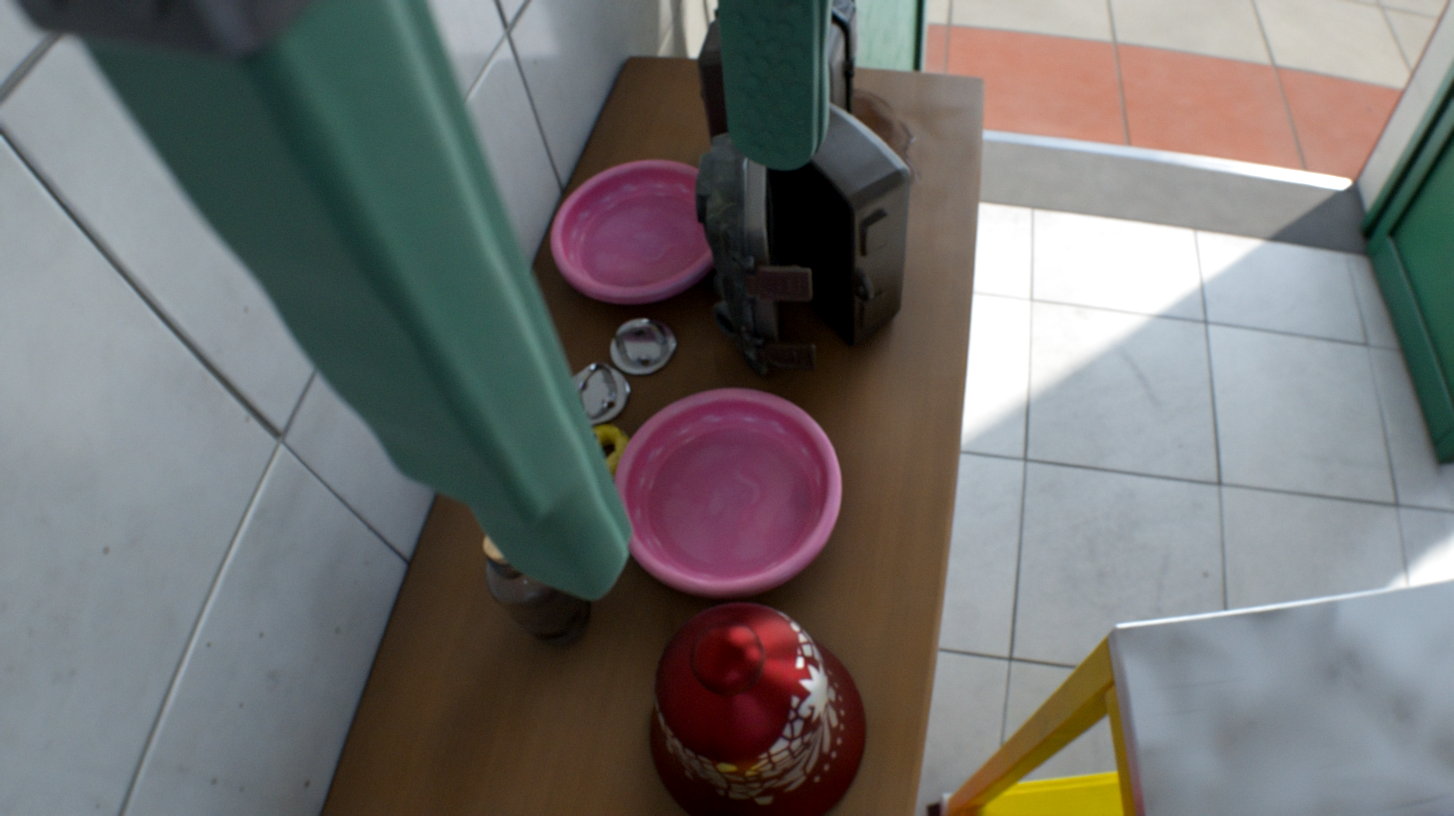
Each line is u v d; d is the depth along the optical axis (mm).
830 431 522
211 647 344
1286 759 367
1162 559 1251
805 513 484
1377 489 1260
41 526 255
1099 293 1531
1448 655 378
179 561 324
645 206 627
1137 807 376
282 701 395
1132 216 1623
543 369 81
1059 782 921
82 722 273
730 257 454
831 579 472
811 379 543
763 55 145
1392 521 1227
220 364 339
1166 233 1592
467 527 511
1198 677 396
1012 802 901
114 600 289
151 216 291
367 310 60
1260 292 1496
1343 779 356
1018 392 1438
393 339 63
